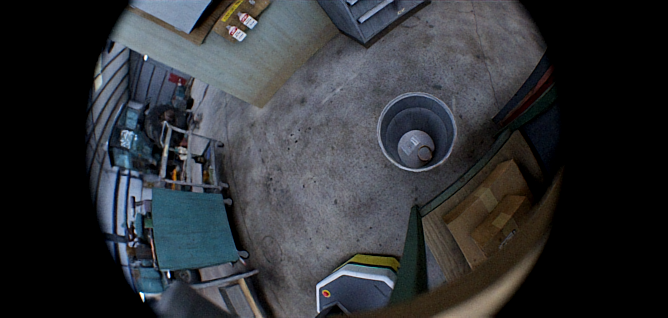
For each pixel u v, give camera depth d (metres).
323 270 0.898
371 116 0.999
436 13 0.850
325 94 1.244
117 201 2.795
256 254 1.263
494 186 0.332
